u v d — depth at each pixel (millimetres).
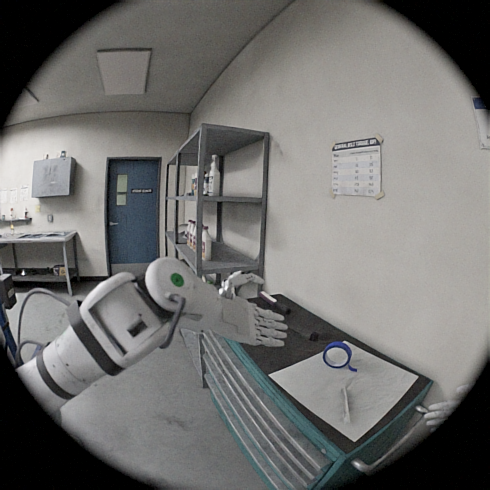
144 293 290
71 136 3093
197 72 2411
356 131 904
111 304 238
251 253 1862
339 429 428
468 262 498
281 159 1450
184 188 4171
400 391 520
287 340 910
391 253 794
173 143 3949
